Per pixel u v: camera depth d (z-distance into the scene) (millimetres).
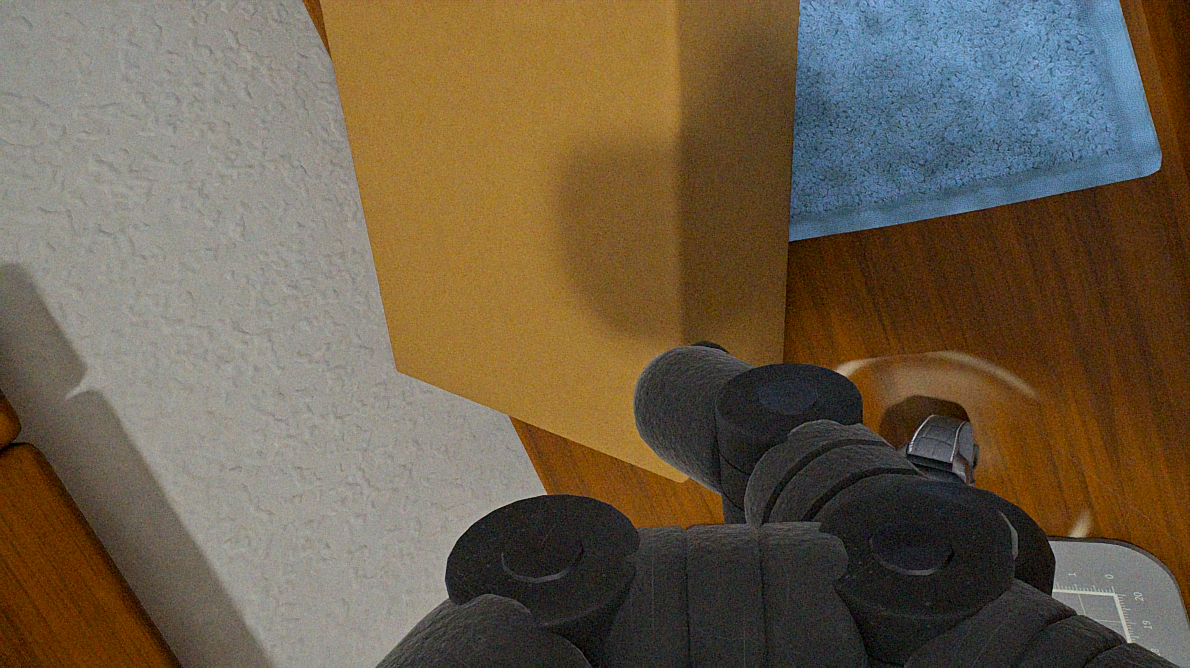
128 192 412
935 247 337
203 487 420
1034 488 359
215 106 445
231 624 422
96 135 405
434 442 510
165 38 431
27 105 388
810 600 105
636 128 279
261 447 441
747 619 106
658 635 107
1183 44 333
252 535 434
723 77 286
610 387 338
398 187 353
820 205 350
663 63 264
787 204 352
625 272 308
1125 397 323
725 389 169
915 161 322
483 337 366
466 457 524
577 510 121
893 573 106
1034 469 356
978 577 104
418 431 504
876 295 359
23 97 387
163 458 410
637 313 314
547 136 300
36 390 378
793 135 343
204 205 435
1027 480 360
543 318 341
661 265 298
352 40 330
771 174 333
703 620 106
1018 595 102
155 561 403
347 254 486
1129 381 320
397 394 497
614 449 353
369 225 373
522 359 359
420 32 310
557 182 307
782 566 108
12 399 372
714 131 290
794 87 330
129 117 416
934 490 131
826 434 152
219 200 441
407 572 489
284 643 439
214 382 429
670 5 255
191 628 410
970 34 293
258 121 459
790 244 370
